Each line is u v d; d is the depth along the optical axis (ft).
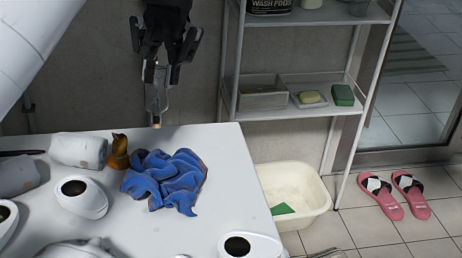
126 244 2.417
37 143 2.950
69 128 5.705
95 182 2.733
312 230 6.266
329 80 6.089
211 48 5.454
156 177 2.672
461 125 7.178
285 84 5.456
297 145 6.662
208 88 5.775
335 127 6.606
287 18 4.730
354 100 5.578
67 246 2.080
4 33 1.196
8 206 2.417
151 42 2.583
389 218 6.532
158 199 2.497
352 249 6.079
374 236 6.277
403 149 7.256
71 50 5.116
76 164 2.748
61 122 5.632
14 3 1.209
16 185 2.514
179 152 2.870
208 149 3.039
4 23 1.201
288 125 6.403
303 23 4.698
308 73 5.877
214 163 2.941
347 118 6.569
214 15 5.216
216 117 6.004
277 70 5.828
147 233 2.481
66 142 2.721
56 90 5.366
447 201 6.904
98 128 5.792
